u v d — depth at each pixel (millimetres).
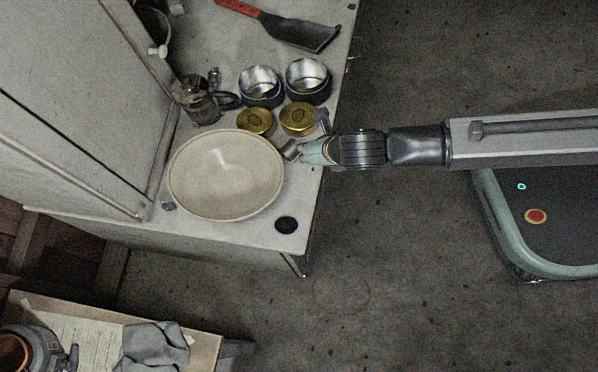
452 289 1833
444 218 1903
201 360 1247
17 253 1622
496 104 1958
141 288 2160
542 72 1942
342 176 2049
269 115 1266
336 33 1327
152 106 1236
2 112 749
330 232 2004
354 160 856
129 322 1323
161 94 1272
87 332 1347
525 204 1610
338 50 1313
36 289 1608
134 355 1278
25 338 1288
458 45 2058
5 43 741
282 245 1222
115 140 1097
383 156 850
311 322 1936
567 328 1708
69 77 901
